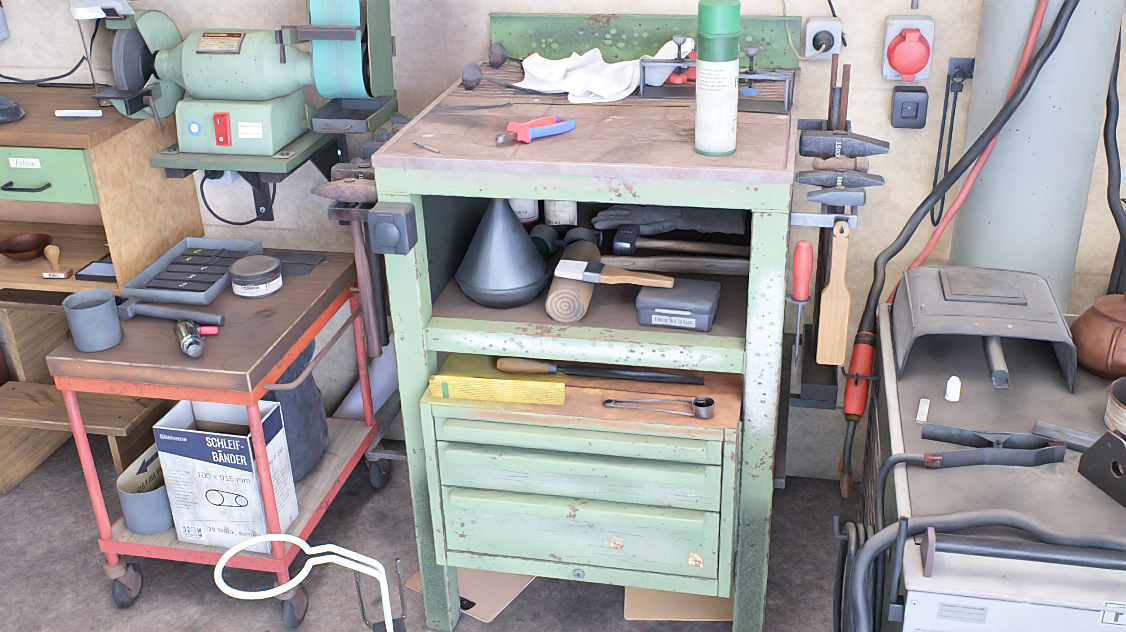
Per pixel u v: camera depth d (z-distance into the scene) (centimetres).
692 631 219.9
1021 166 195.6
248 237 268.2
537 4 228.7
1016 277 177.7
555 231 215.0
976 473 147.6
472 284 194.2
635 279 190.0
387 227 177.2
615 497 190.9
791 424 260.4
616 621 223.1
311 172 256.8
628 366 198.9
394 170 178.8
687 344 183.2
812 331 229.8
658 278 189.9
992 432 151.7
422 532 211.5
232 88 219.7
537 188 175.1
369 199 187.9
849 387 188.6
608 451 183.8
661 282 189.4
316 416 240.5
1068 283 208.4
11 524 258.4
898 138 225.8
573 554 198.3
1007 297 171.3
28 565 244.7
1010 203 199.1
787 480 265.0
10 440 269.3
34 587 237.9
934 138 224.3
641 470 184.1
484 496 194.4
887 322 188.4
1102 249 227.3
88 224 275.0
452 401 189.7
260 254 241.5
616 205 235.1
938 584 128.6
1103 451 141.8
